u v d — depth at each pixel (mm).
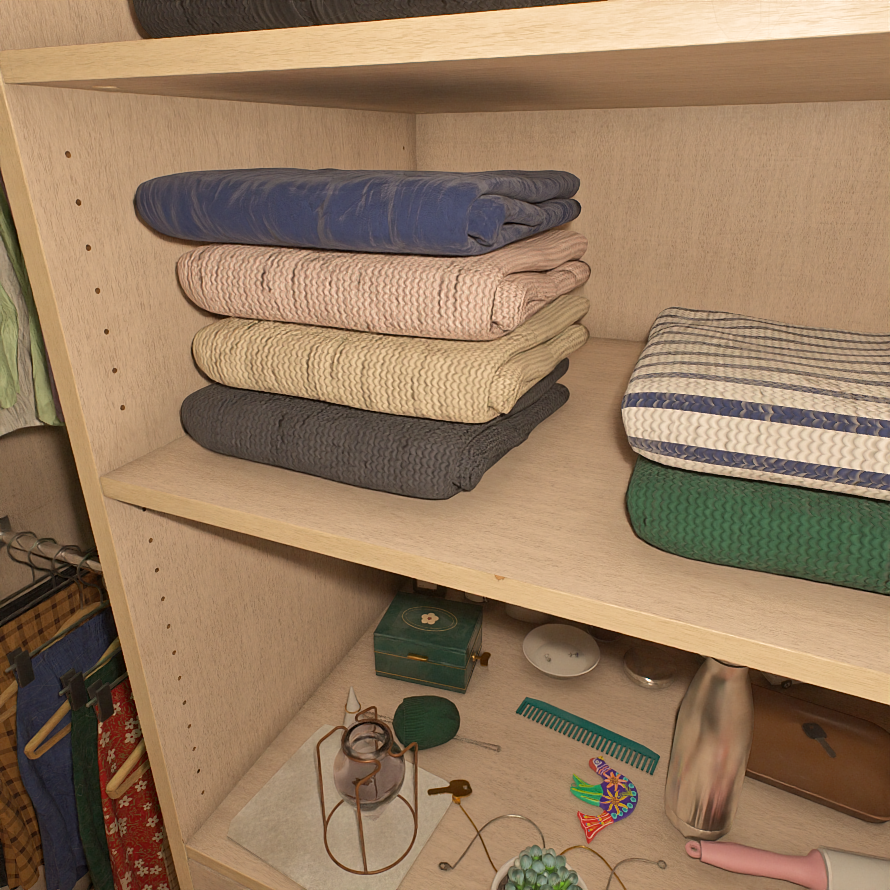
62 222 491
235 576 735
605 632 1012
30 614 1165
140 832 1100
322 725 880
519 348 496
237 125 631
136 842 1105
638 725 876
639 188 848
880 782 793
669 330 520
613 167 851
